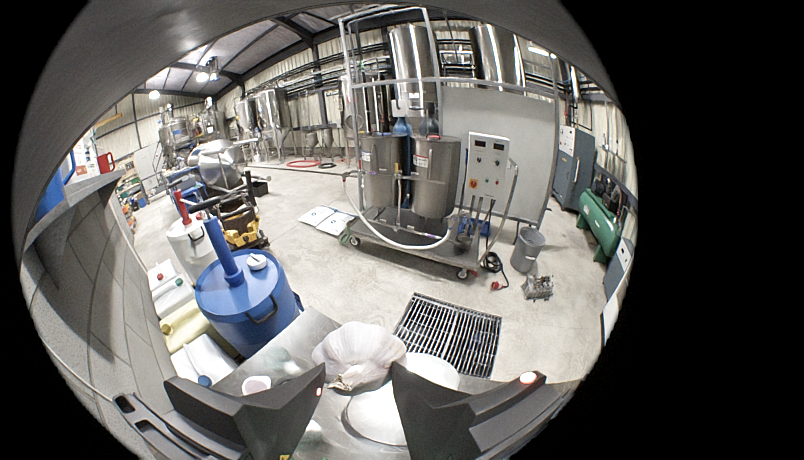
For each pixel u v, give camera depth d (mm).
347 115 3953
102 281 371
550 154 879
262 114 5681
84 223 373
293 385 58
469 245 1317
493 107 1154
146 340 462
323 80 5097
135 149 7063
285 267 1834
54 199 96
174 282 948
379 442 118
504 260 1328
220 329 531
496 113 1158
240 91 8192
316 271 1742
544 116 794
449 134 1568
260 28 4135
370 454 102
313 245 2112
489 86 2067
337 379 63
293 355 301
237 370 263
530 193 1166
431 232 1684
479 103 1232
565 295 608
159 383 299
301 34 4304
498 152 910
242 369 266
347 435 145
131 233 2634
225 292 610
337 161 5444
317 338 334
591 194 751
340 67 4599
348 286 1530
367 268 1688
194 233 1039
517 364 481
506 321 816
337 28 4044
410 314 1460
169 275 1006
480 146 983
